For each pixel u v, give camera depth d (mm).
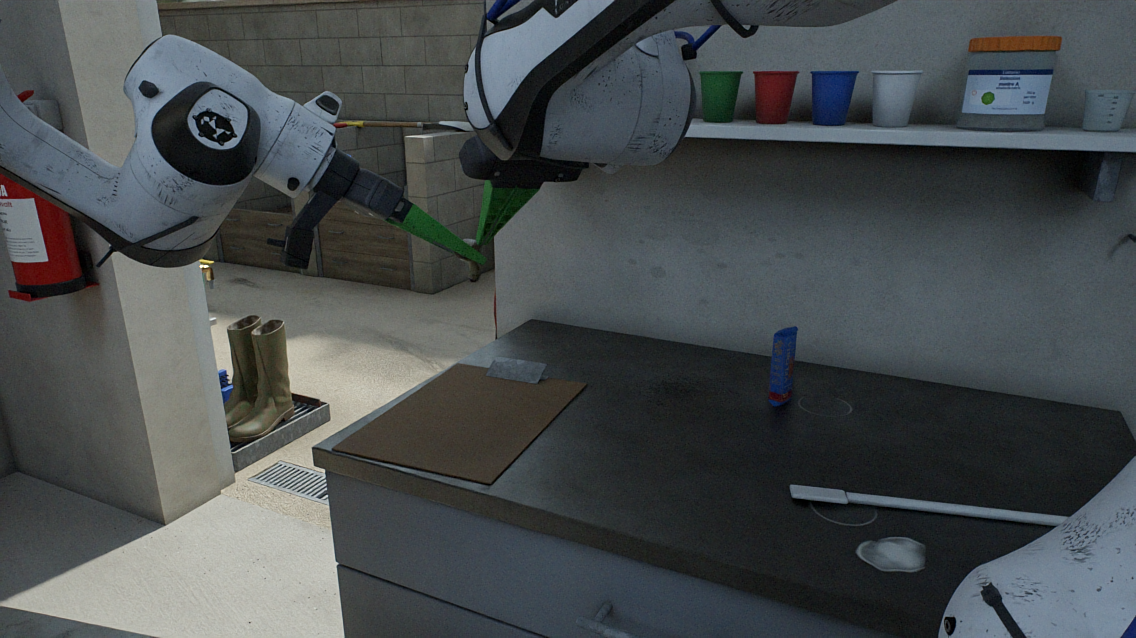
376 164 5382
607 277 1371
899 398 1110
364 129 5221
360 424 1027
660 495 855
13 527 2274
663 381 1170
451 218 4694
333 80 5850
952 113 1057
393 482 918
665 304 1336
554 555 854
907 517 814
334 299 4537
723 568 744
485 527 889
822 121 1043
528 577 881
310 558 2124
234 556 2134
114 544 2190
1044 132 915
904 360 1182
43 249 1905
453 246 850
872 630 706
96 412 2263
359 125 5129
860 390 1138
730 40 1158
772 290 1243
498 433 995
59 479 2479
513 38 503
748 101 1172
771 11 406
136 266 2074
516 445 963
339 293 4660
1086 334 1064
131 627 1865
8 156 655
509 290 1475
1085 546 291
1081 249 1037
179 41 702
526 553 872
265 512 2346
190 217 685
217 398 2403
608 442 977
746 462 928
